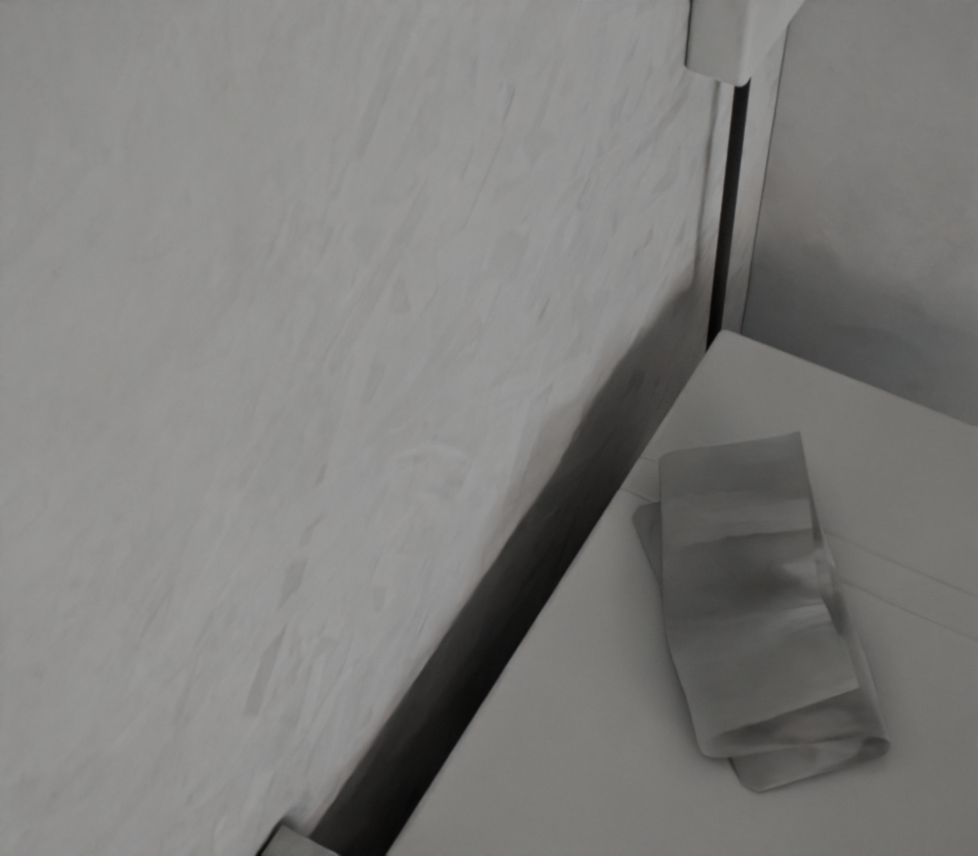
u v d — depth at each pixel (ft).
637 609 2.534
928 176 3.074
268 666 1.989
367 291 1.837
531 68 2.013
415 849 2.295
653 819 2.321
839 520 2.635
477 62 1.867
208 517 1.702
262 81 1.476
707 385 2.809
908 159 3.069
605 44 2.207
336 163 1.659
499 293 2.207
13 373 1.310
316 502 1.931
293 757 2.178
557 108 2.140
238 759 2.015
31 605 1.464
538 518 2.772
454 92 1.843
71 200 1.292
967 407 3.435
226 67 1.416
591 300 2.577
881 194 3.157
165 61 1.333
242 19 1.410
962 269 3.187
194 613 1.757
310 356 1.772
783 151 3.202
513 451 2.516
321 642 2.112
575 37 2.102
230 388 1.639
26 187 1.237
